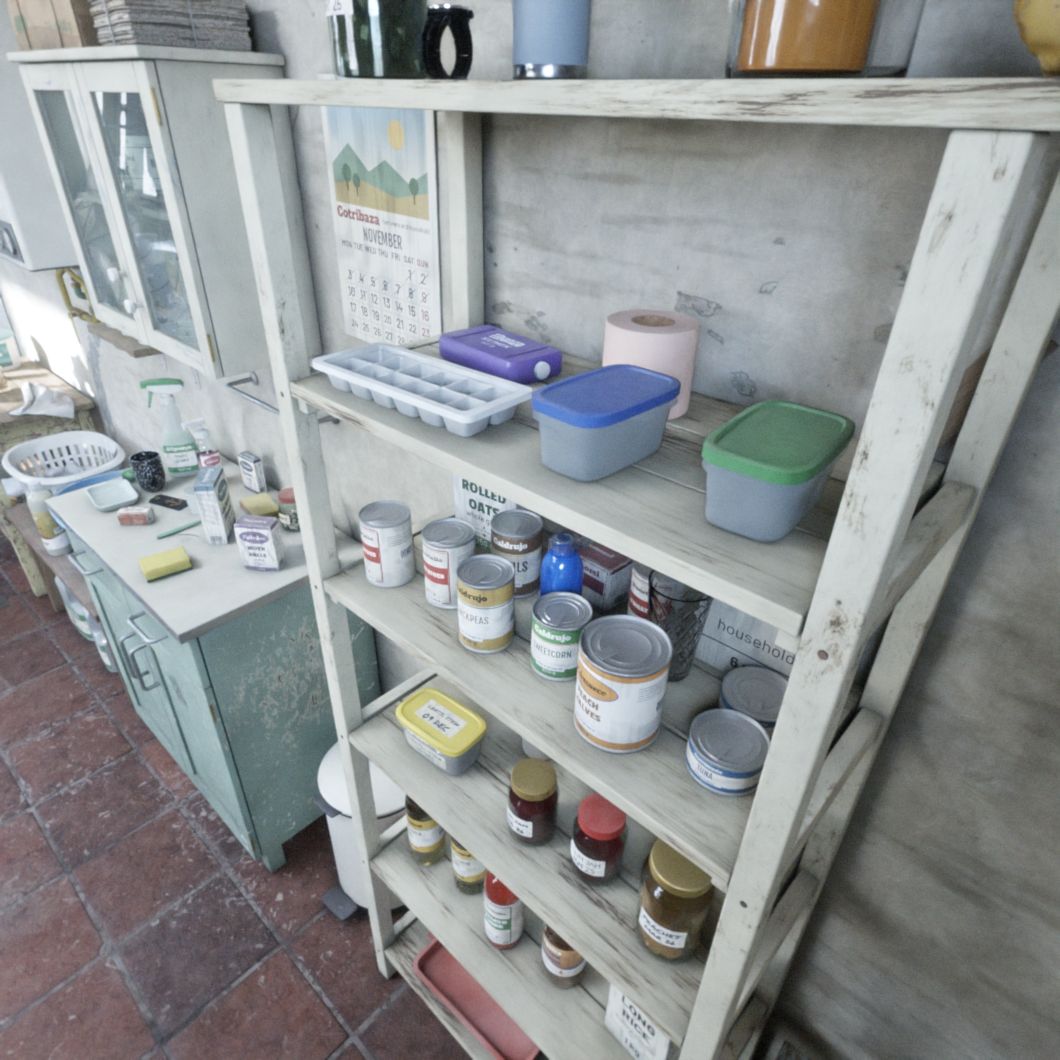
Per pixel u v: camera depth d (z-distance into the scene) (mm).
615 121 836
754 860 627
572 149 890
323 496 997
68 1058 1527
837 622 479
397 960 1585
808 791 571
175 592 1498
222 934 1754
